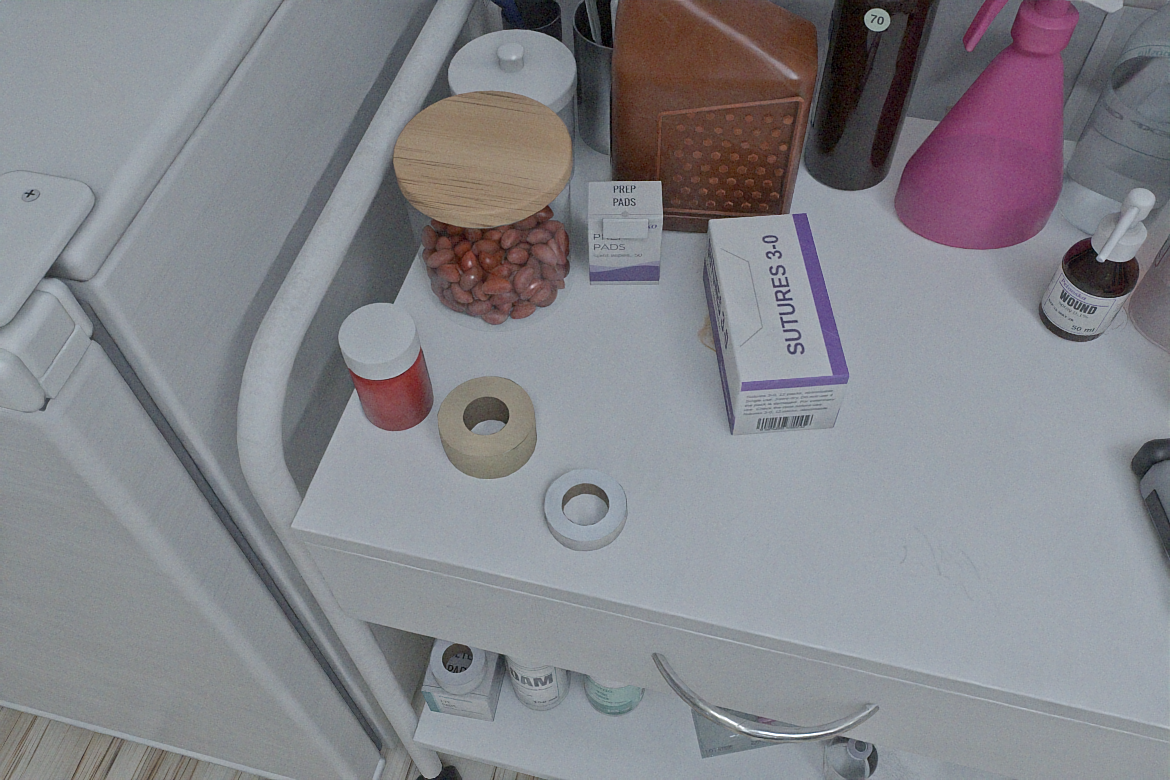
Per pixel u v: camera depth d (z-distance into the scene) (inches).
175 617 26.81
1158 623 21.35
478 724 37.06
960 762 24.74
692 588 21.97
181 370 22.25
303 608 31.63
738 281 23.91
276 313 21.51
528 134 23.63
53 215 18.20
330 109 26.75
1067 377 24.88
